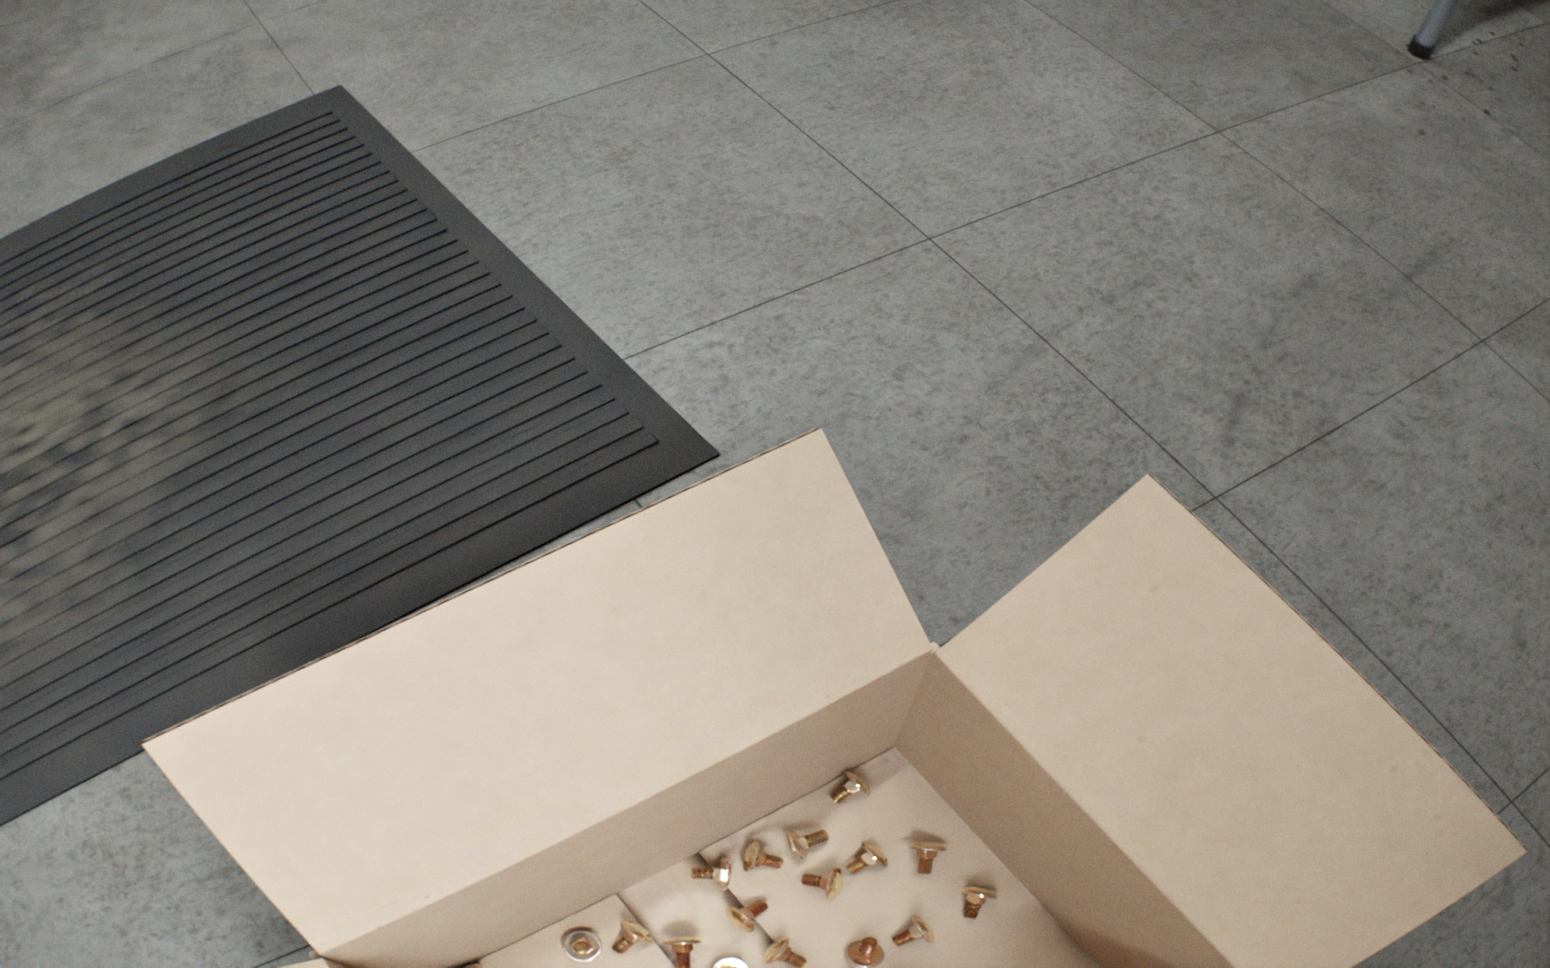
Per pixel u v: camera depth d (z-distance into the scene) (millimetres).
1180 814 511
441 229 949
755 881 665
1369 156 1050
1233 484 837
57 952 618
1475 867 437
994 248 958
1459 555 807
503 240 951
